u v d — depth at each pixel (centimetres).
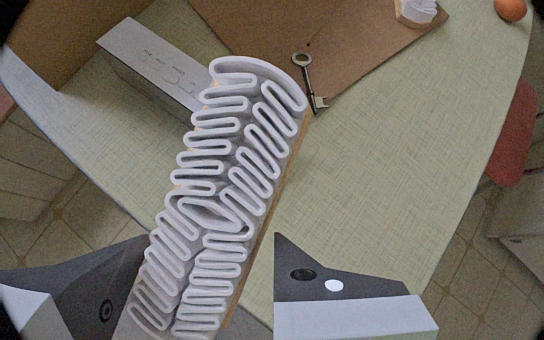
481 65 33.2
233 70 11.0
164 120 25.9
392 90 30.1
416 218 27.0
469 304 100.6
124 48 20.9
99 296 8.5
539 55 82.1
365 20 31.5
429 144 29.2
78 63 25.3
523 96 71.5
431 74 31.5
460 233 107.0
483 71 33.0
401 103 29.9
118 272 9.8
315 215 25.7
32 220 84.5
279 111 10.0
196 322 11.0
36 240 85.6
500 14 36.1
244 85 10.0
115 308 9.4
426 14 29.9
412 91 30.5
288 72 28.4
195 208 11.0
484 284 103.3
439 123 30.0
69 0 19.9
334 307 6.2
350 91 29.3
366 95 29.5
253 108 10.0
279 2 30.4
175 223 10.5
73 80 25.6
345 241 25.5
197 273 10.6
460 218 27.7
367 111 29.0
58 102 24.9
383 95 29.8
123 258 10.3
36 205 82.4
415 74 31.1
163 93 20.7
